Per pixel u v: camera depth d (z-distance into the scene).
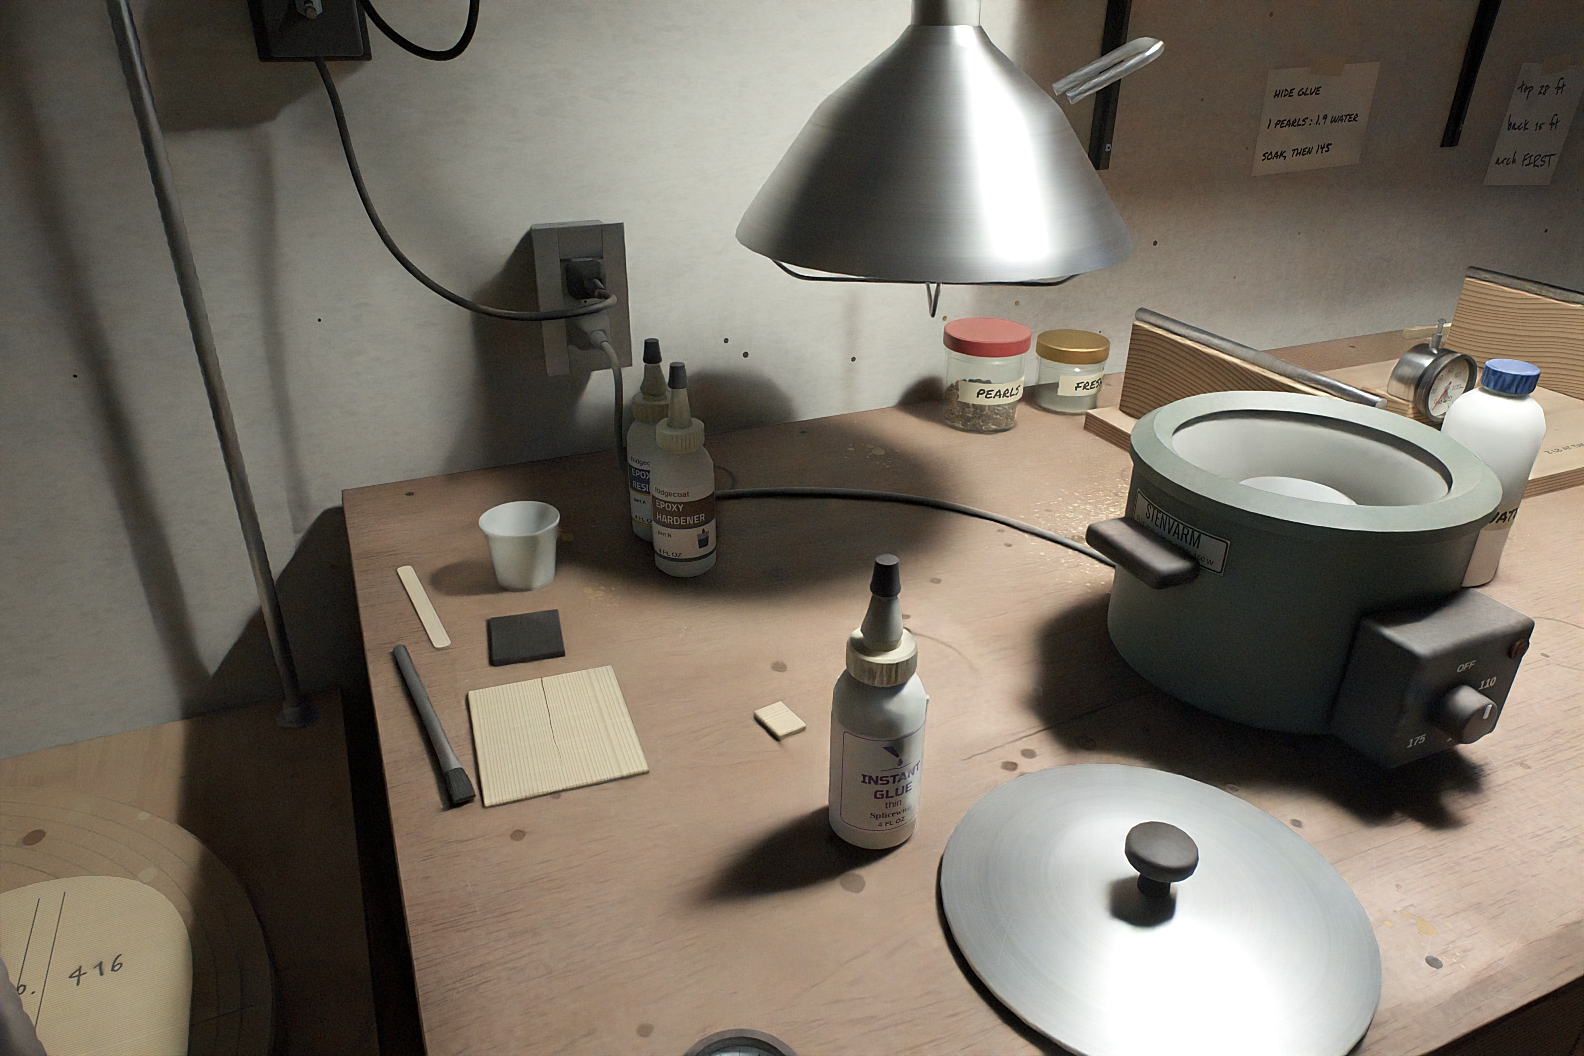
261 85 0.720
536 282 0.844
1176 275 1.111
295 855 0.740
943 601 0.700
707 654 0.643
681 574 0.721
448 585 0.714
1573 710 0.600
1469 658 0.507
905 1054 0.403
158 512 0.810
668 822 0.514
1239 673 0.556
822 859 0.493
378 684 0.613
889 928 0.457
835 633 0.665
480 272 0.829
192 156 0.721
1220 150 1.065
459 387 0.861
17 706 0.829
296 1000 0.635
